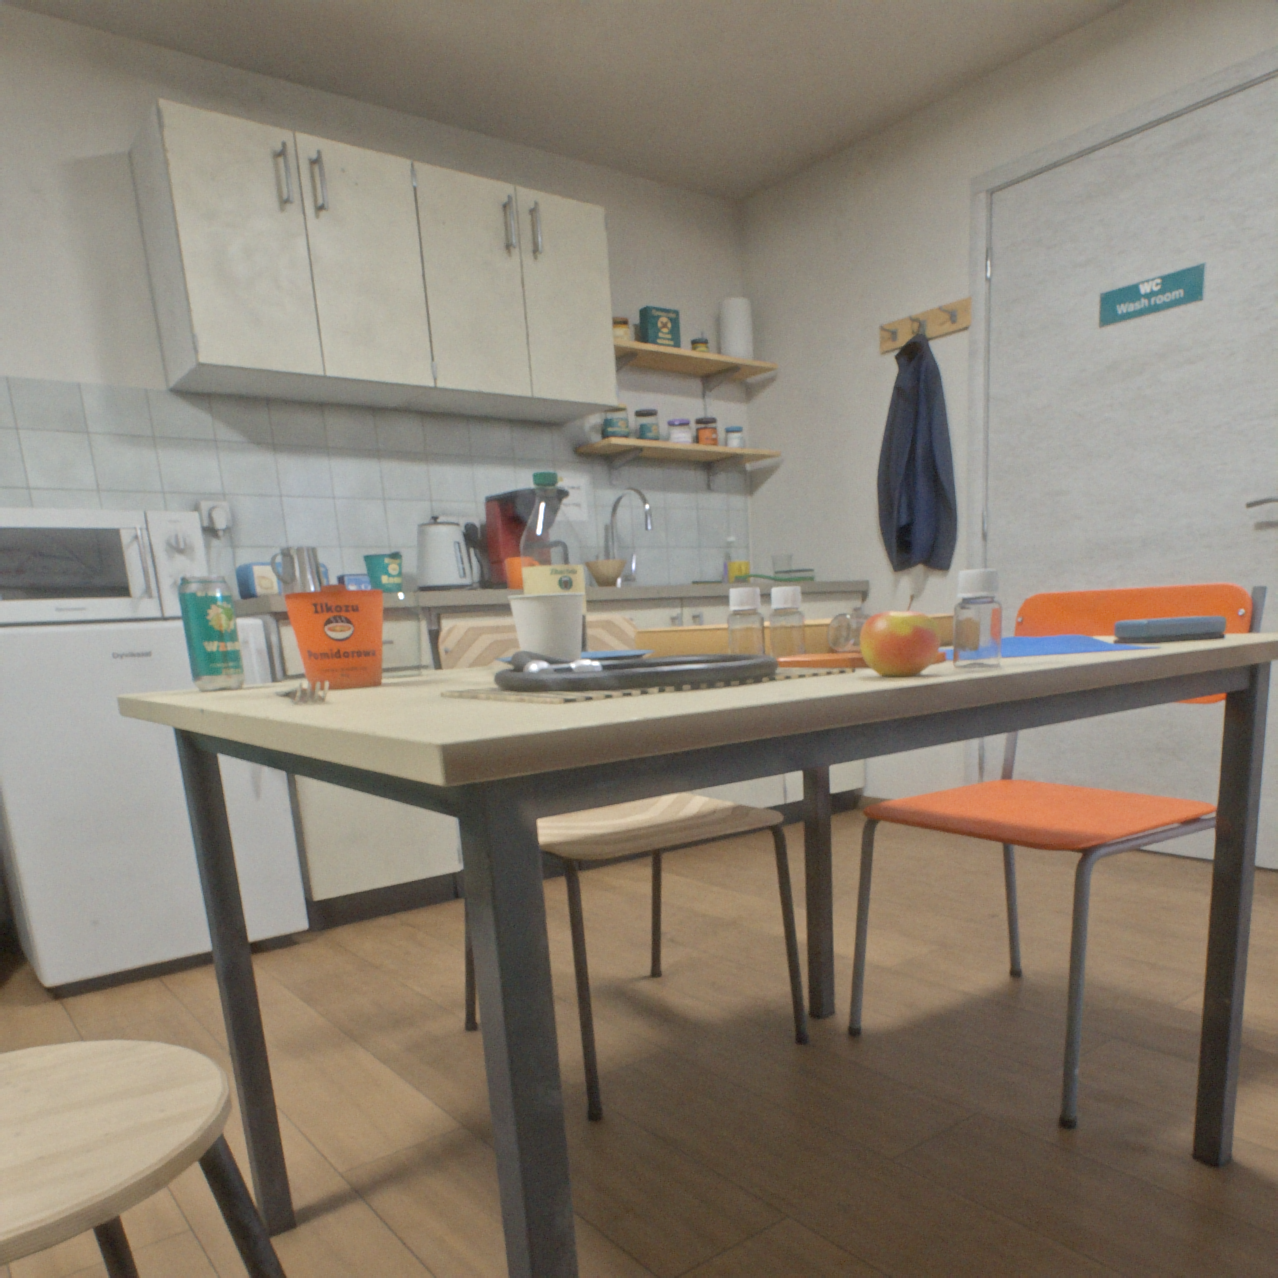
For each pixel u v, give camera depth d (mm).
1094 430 2744
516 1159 612
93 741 2052
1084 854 1345
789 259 3448
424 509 3030
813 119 2985
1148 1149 1331
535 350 2845
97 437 2491
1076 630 1695
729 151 3164
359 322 2539
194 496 2643
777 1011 1854
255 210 2357
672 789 647
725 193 3478
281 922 2344
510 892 576
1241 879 1191
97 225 2431
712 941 2270
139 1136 639
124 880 2126
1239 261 2397
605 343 2979
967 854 2936
